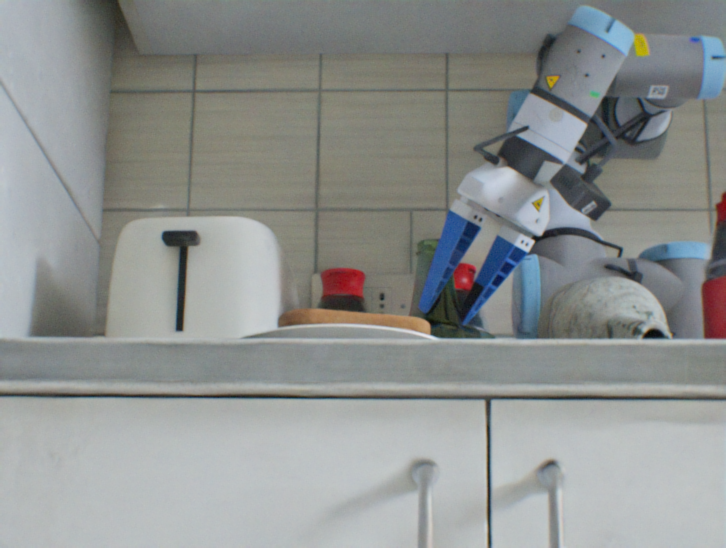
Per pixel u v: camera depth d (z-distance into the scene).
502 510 1.176
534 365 1.188
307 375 1.194
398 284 1.833
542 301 1.618
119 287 1.494
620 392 1.189
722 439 1.185
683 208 1.856
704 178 1.865
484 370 1.189
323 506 1.183
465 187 1.493
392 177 1.883
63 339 1.213
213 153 1.903
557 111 1.484
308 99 1.919
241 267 1.485
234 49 1.927
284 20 1.851
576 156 1.747
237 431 1.203
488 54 1.927
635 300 1.344
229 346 1.204
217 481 1.192
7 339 1.215
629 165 1.875
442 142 1.894
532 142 1.491
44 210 1.572
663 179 1.867
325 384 1.193
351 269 1.685
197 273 1.482
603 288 1.343
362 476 1.188
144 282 1.485
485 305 1.830
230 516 1.184
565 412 1.196
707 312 1.417
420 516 1.135
